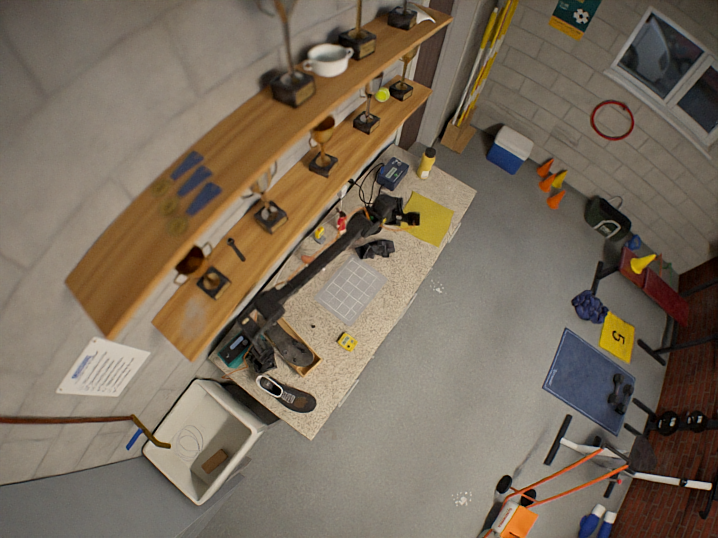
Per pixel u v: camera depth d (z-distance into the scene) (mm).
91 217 517
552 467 1895
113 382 829
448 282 2463
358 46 736
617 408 1998
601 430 1984
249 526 1732
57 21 255
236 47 576
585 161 2590
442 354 2245
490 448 1976
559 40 1876
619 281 2508
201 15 453
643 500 1524
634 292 2467
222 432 1444
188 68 515
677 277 2550
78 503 675
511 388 2145
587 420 2025
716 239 1934
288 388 1247
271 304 873
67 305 555
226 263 951
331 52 753
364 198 1672
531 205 2791
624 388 2079
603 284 2491
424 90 1300
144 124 512
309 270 931
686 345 1796
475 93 2536
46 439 622
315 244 1560
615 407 2043
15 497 480
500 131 2709
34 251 426
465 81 2658
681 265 2465
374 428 2038
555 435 1993
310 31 723
